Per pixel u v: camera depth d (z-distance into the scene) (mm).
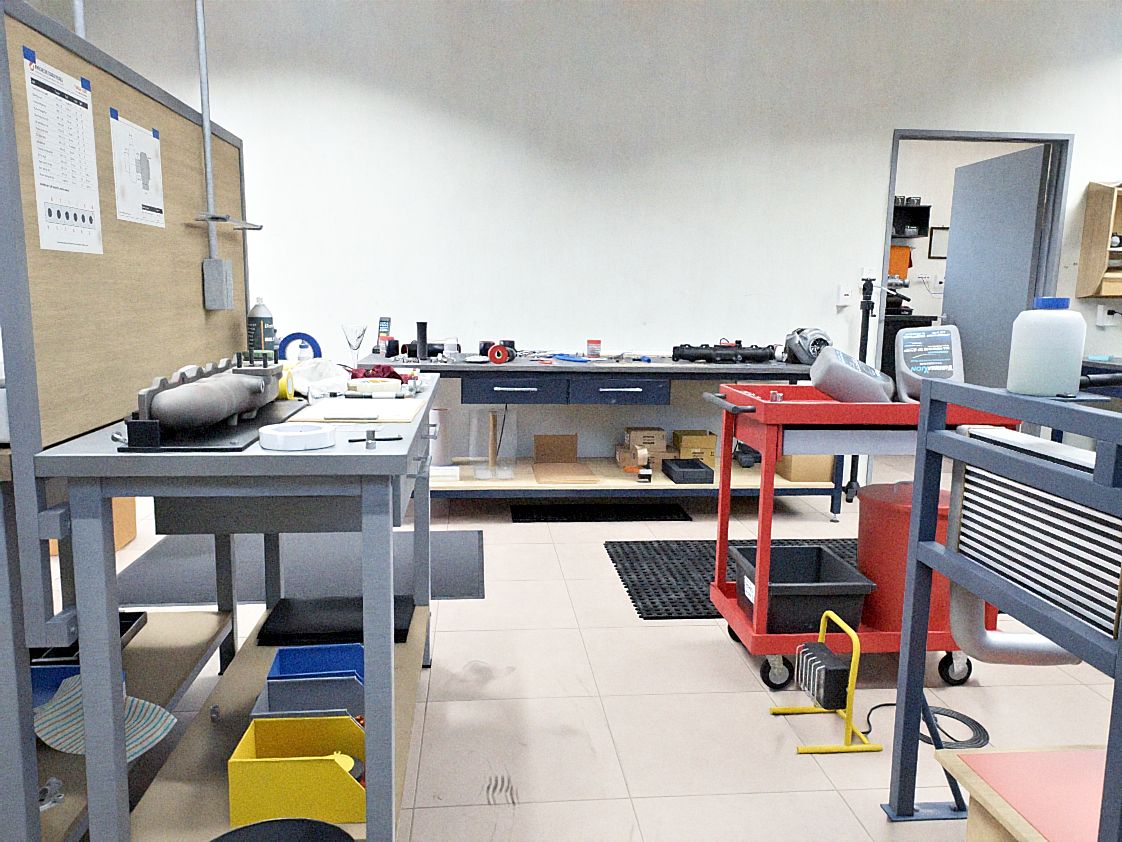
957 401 1671
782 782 2044
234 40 4424
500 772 2060
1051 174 5097
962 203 5967
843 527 4270
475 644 2786
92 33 4354
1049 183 5113
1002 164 5503
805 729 2292
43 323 1309
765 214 4849
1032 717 2394
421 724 2276
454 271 4718
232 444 1328
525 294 4778
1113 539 1345
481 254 4719
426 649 2604
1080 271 5073
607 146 4700
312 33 4457
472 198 4668
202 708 1943
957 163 8607
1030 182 5211
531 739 2211
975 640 1762
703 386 4968
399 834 1825
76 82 1420
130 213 1632
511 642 2807
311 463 1311
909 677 1866
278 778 1517
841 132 4822
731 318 4923
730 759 2137
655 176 4752
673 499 4765
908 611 1858
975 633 1762
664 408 4965
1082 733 2316
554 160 4682
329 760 1518
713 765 2109
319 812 1532
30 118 1275
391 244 4661
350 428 1543
